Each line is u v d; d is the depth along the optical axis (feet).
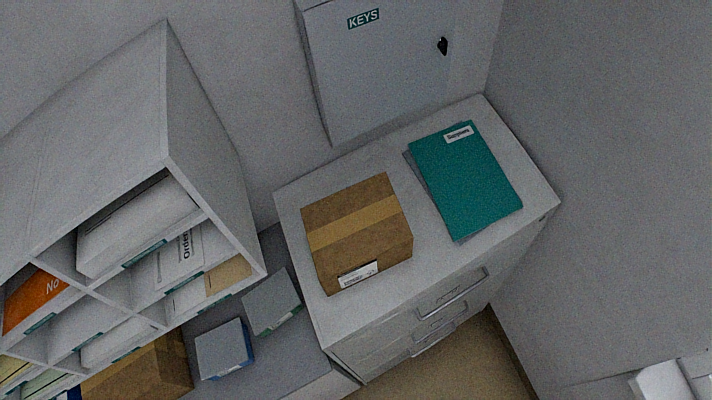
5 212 1.021
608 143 2.195
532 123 2.970
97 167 1.070
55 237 0.971
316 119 2.696
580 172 2.598
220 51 1.836
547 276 3.652
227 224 1.550
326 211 2.528
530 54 2.620
